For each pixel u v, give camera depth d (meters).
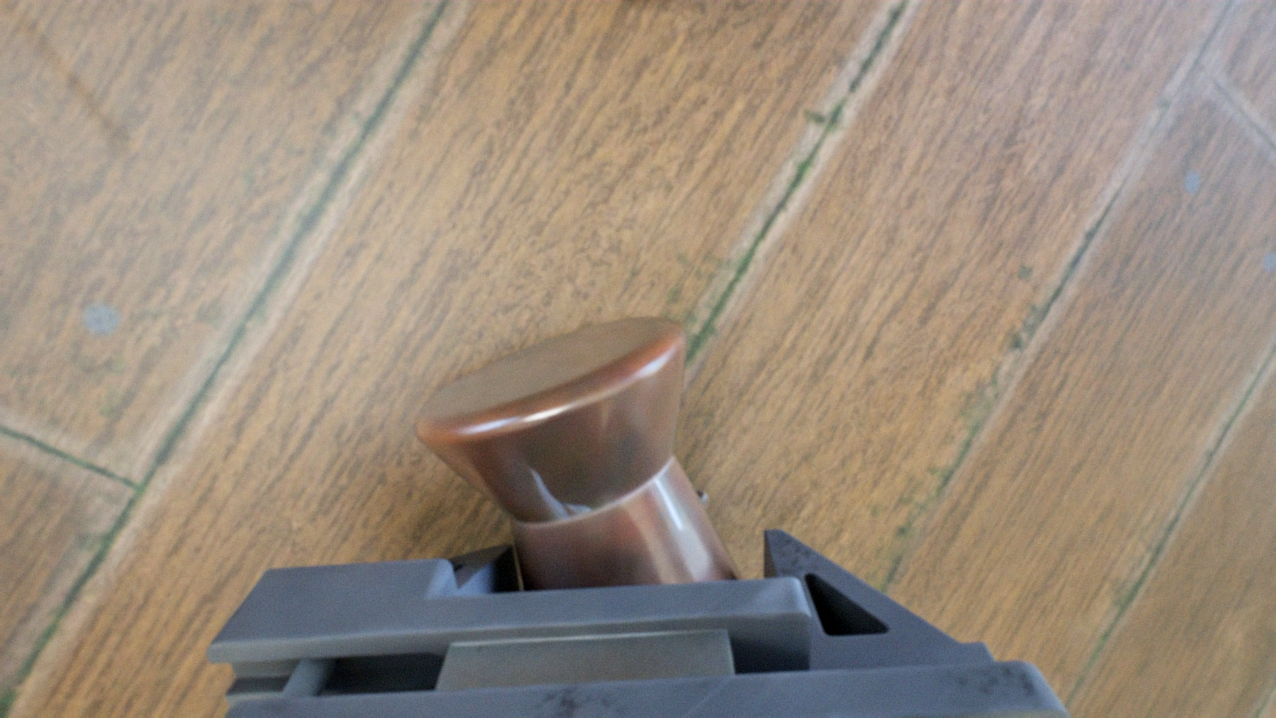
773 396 0.188
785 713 0.077
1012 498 0.216
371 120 0.151
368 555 0.165
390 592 0.101
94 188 0.139
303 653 0.095
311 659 0.096
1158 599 0.240
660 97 0.167
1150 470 0.230
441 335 0.162
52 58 0.134
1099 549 0.229
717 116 0.172
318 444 0.158
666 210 0.172
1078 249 0.209
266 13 0.143
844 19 0.177
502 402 0.115
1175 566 0.240
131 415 0.147
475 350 0.164
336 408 0.158
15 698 0.149
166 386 0.148
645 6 0.163
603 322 0.172
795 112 0.177
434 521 0.168
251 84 0.144
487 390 0.129
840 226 0.186
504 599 0.098
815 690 0.080
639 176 0.169
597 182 0.166
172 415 0.149
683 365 0.131
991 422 0.209
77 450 0.145
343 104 0.149
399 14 0.149
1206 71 0.212
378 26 0.149
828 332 0.189
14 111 0.134
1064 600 0.228
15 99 0.134
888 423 0.199
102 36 0.136
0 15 0.131
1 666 0.147
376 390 0.160
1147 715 0.248
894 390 0.198
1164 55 0.207
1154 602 0.240
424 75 0.153
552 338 0.163
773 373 0.187
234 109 0.144
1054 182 0.203
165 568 0.153
